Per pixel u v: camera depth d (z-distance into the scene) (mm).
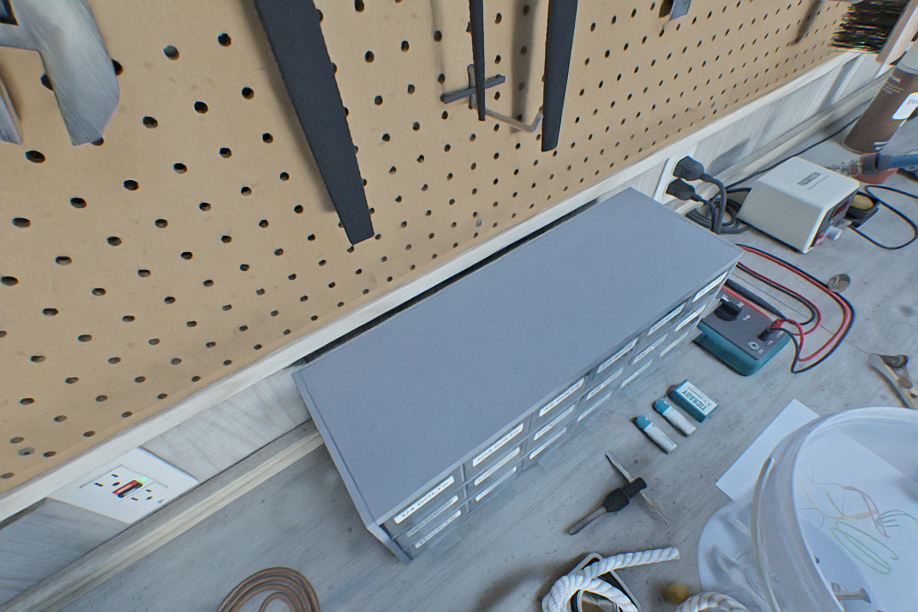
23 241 204
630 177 506
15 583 370
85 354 256
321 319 356
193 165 227
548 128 315
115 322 255
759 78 556
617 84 392
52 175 195
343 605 386
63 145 190
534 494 440
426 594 388
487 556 405
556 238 444
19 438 268
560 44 272
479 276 414
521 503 435
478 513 431
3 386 240
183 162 223
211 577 407
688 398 481
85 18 149
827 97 831
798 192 608
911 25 453
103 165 204
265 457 447
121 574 414
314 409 329
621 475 447
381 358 357
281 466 467
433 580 395
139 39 183
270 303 314
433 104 290
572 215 537
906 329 545
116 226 223
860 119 793
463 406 323
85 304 238
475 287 404
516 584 389
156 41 187
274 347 345
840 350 531
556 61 279
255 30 206
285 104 235
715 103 524
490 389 331
